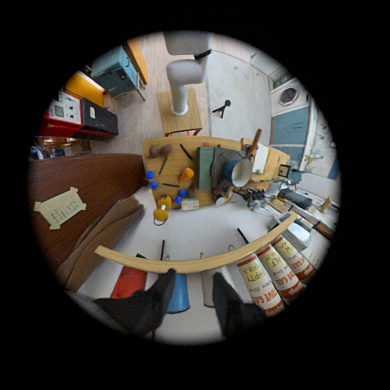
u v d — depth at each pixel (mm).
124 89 346
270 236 88
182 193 468
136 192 939
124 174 699
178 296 60
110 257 74
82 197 235
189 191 467
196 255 259
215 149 325
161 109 339
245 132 956
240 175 362
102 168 401
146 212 559
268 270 67
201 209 574
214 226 407
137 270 102
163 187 493
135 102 649
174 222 465
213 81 515
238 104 699
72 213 156
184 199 520
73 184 180
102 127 501
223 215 482
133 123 830
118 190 599
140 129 901
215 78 476
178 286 79
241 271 97
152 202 700
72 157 159
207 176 395
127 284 64
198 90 629
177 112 349
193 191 464
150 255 255
